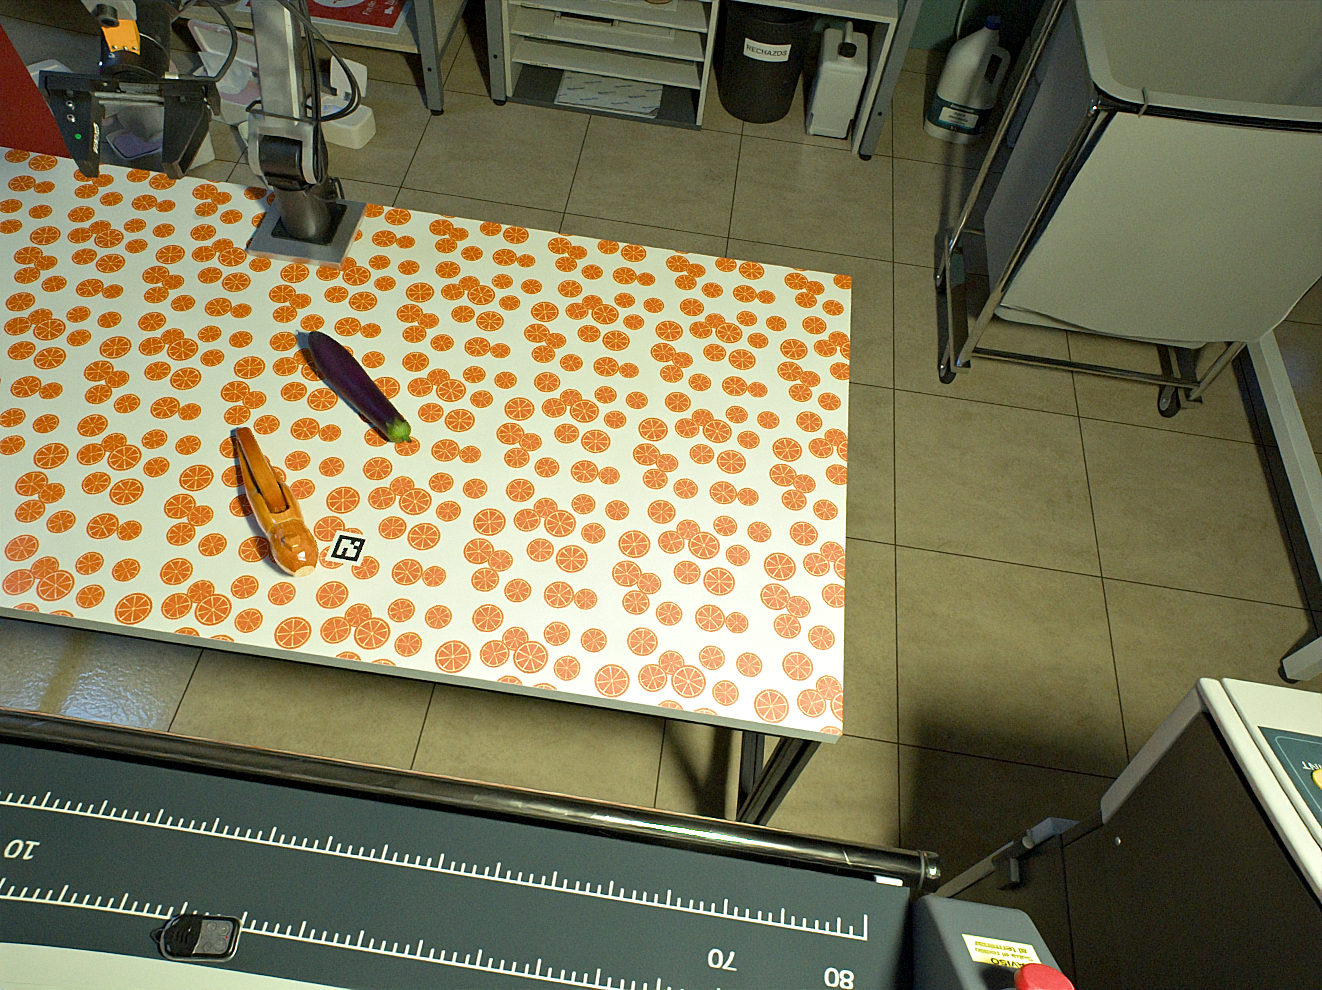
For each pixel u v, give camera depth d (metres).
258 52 1.269
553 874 0.842
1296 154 1.681
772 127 2.877
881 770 1.822
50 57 2.802
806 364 1.406
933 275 2.576
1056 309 1.998
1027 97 2.764
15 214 1.455
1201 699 0.843
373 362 1.349
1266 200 1.741
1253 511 2.221
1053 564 2.102
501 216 2.581
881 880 0.865
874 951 0.827
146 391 1.294
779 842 0.869
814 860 0.866
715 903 0.839
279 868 0.830
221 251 1.444
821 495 1.280
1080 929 0.994
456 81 2.888
